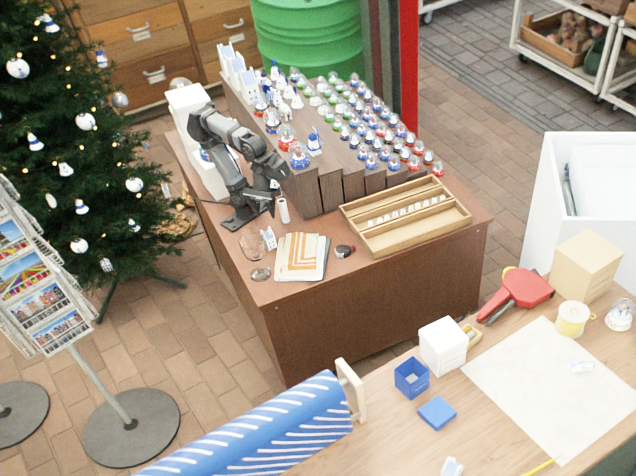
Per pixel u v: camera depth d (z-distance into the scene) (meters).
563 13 4.250
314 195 2.235
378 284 2.267
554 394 1.552
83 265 2.529
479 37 4.530
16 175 2.272
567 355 1.627
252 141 1.921
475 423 1.503
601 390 1.558
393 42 2.991
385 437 1.481
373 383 1.579
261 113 2.326
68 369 2.701
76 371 2.694
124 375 2.678
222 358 2.730
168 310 2.908
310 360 2.407
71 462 2.421
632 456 1.863
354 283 2.197
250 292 2.072
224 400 2.594
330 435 1.428
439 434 1.485
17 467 2.410
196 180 2.448
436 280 2.425
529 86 4.107
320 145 2.243
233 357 2.733
